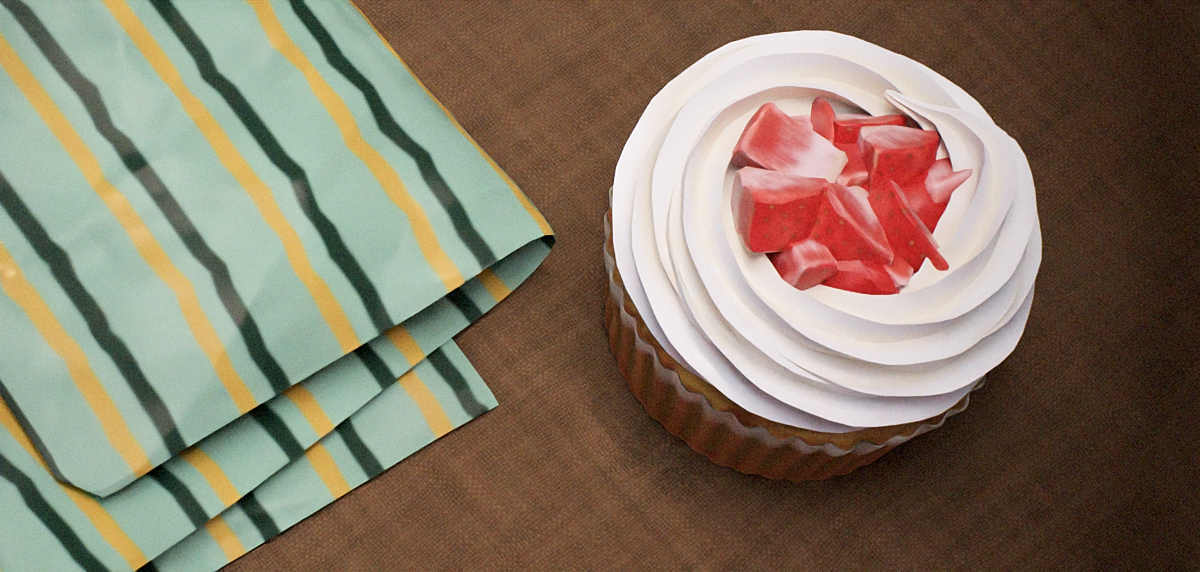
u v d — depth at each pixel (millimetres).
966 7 570
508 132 545
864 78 509
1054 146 560
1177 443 537
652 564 514
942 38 566
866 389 487
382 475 514
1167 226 556
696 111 502
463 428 520
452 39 551
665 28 559
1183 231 556
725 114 500
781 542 519
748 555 517
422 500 513
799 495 523
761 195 483
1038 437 534
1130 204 557
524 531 513
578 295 533
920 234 490
